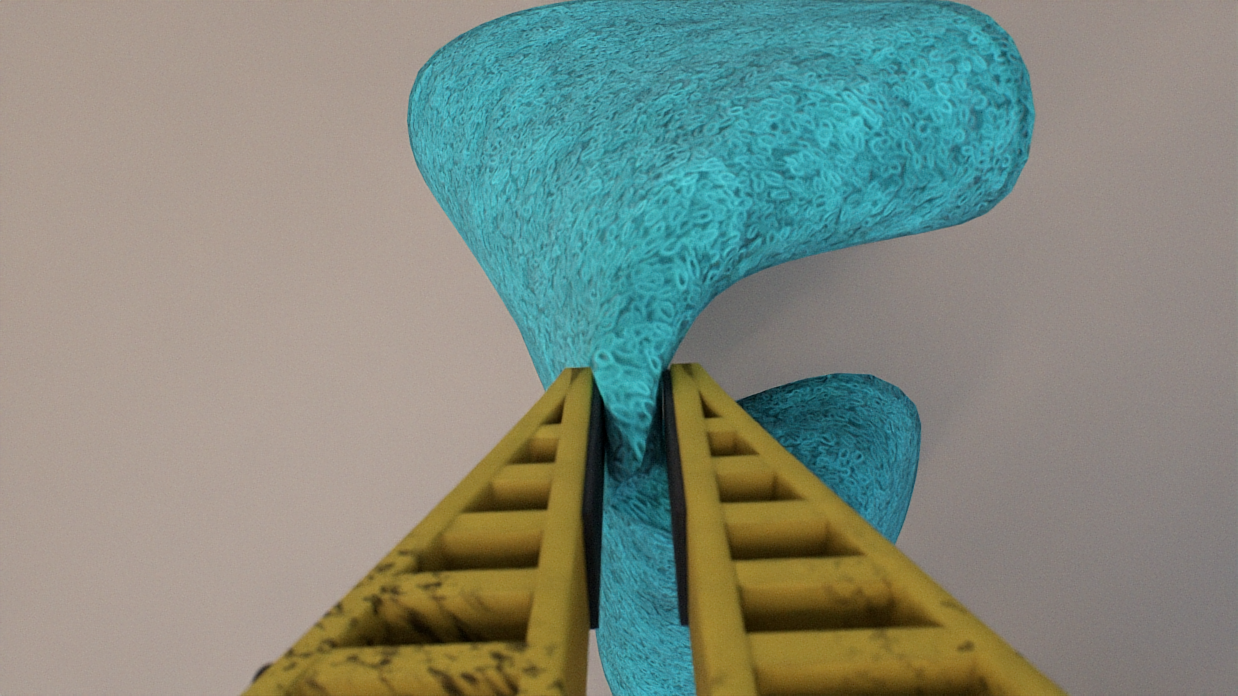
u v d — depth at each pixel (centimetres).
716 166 11.9
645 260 11.4
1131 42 33.6
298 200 34.6
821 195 12.2
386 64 34.1
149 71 34.3
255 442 35.3
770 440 10.0
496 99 17.7
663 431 13.1
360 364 35.0
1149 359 34.5
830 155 12.3
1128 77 33.7
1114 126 33.9
